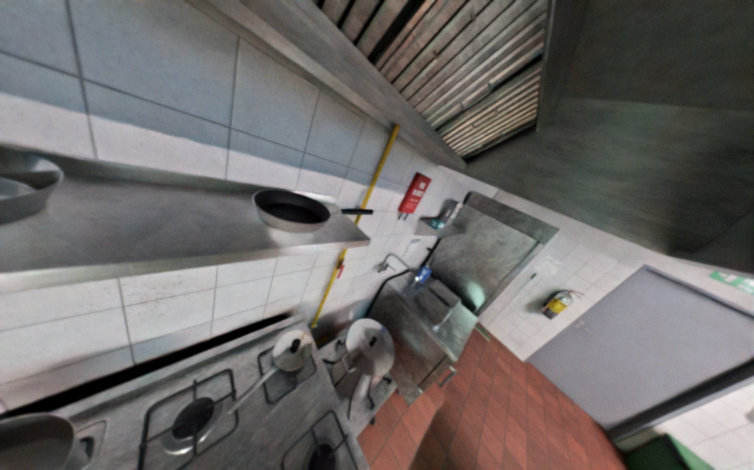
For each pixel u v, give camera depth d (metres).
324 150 0.636
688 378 1.881
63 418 0.380
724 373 1.755
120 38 0.298
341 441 0.635
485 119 0.722
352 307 1.619
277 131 0.513
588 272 2.296
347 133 0.657
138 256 0.254
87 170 0.340
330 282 1.074
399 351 1.570
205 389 0.633
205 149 0.437
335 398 0.762
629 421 2.121
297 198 0.602
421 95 0.540
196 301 0.633
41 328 0.422
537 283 2.632
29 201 0.226
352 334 1.149
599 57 0.587
